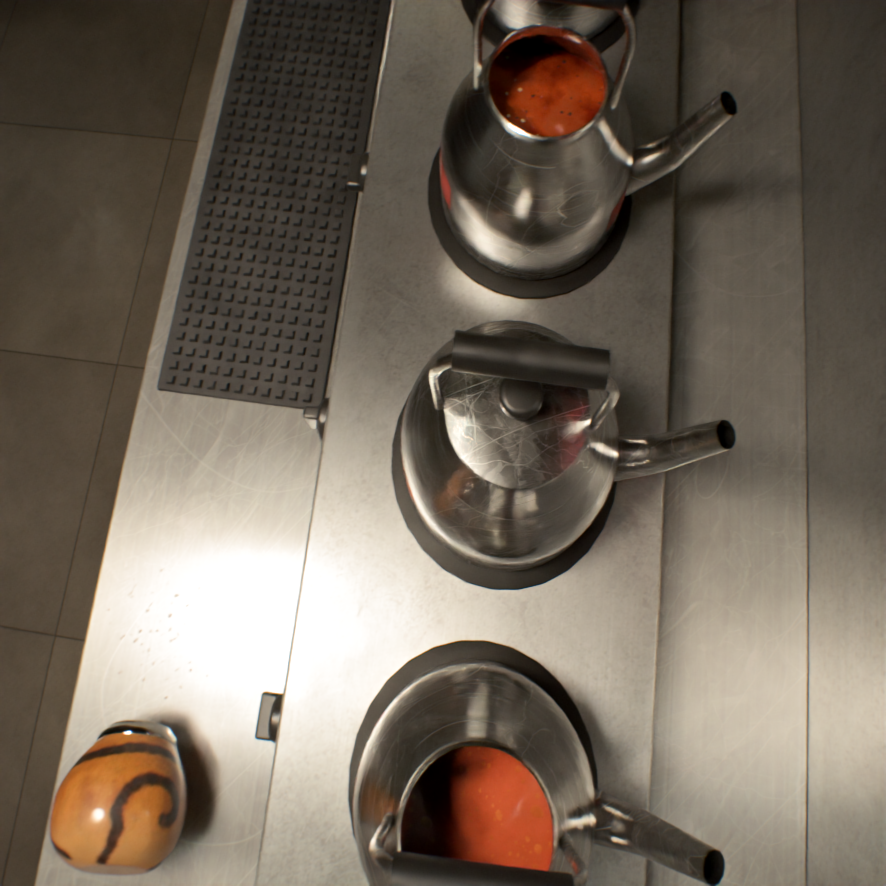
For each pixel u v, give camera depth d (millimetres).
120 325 1616
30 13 1837
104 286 1640
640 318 570
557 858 367
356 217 666
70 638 1448
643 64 629
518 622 513
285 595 583
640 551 525
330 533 530
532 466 405
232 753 553
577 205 497
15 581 1477
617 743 493
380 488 538
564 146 468
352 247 659
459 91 518
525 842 439
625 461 471
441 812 443
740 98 697
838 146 603
